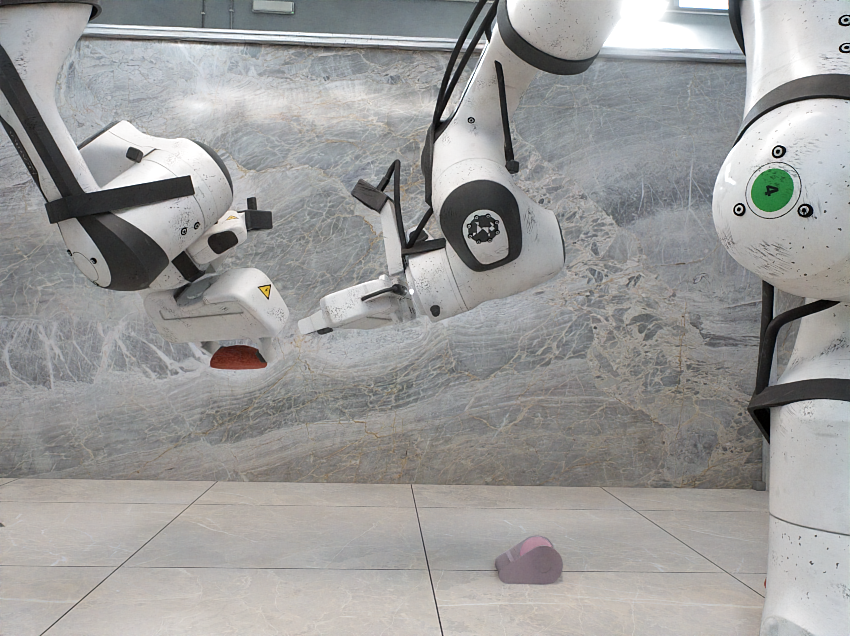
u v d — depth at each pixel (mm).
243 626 827
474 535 1238
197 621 838
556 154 1696
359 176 1674
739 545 1214
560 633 828
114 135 842
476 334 1678
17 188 1640
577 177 1697
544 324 1685
